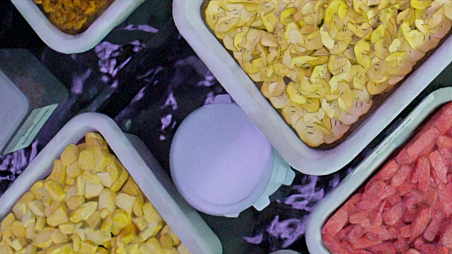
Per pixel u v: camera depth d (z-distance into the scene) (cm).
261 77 47.1
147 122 57.2
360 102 45.3
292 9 47.3
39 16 45.2
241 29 48.1
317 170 42.2
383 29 46.1
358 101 45.3
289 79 46.6
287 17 47.3
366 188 51.8
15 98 46.8
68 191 46.8
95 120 48.6
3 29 53.6
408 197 50.1
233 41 47.4
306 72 45.8
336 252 49.6
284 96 45.9
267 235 53.2
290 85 45.6
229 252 53.0
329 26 46.0
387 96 45.6
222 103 50.4
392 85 45.4
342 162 42.2
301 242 60.3
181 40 57.0
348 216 50.6
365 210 50.7
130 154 47.7
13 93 47.0
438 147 52.0
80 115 49.0
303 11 46.7
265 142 49.2
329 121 45.1
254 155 49.1
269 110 45.0
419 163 50.3
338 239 50.2
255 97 44.8
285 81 46.6
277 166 49.8
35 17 45.0
